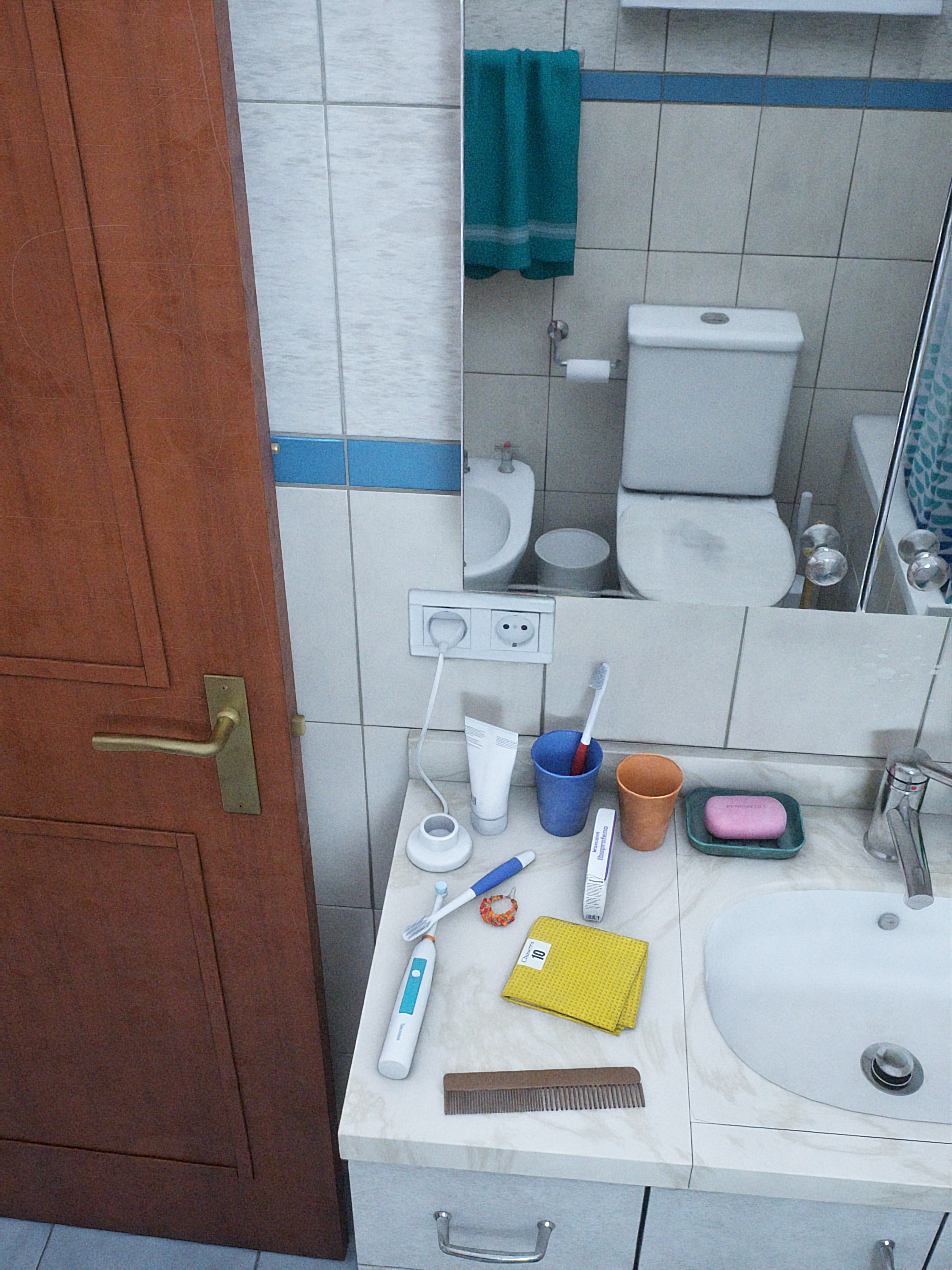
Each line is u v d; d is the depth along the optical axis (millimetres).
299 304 1137
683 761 1384
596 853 1258
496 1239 1181
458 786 1427
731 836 1335
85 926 1464
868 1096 1261
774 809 1345
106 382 1043
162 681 1225
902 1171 1048
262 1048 1558
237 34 1009
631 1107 1095
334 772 1466
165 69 896
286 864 1360
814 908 1332
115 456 1083
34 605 1195
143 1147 1724
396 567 1292
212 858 1369
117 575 1162
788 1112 1092
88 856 1392
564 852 1344
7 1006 1574
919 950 1350
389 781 1466
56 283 1002
